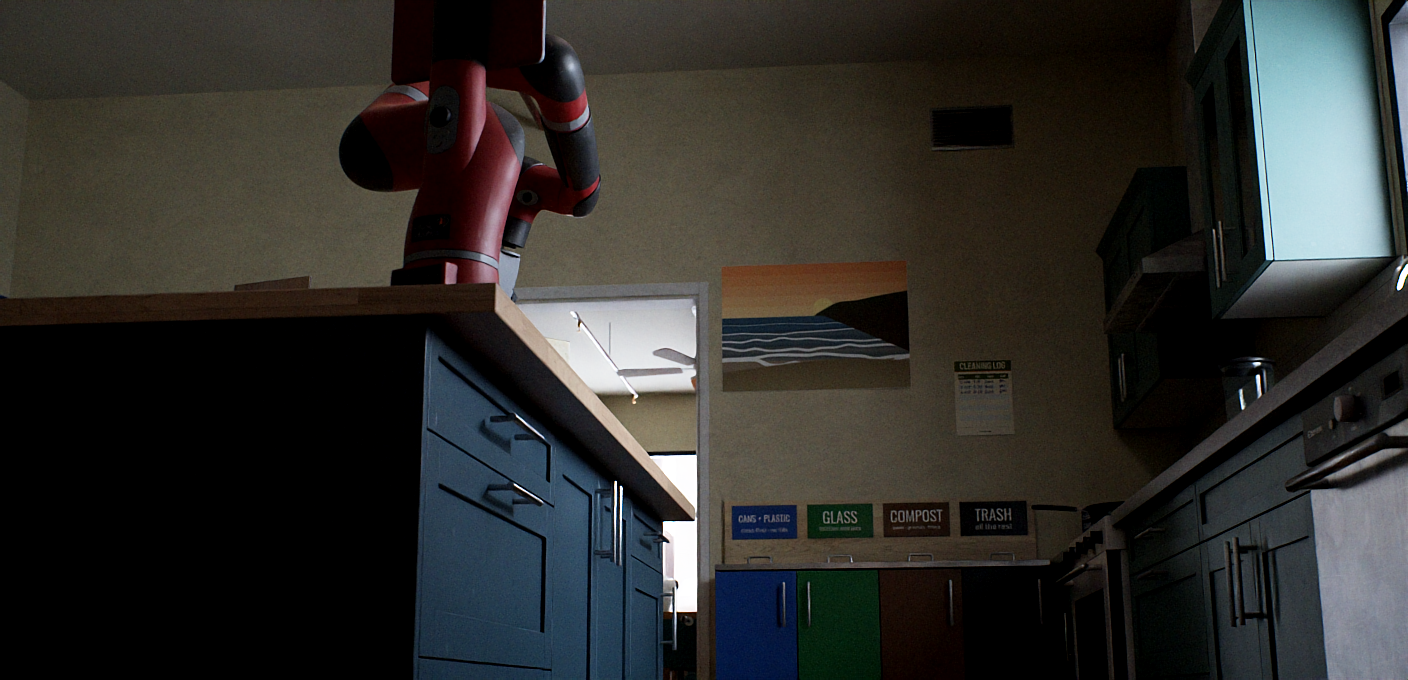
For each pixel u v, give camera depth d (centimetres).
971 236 641.5
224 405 192.2
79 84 682.2
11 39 635.8
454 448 203.5
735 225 653.1
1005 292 634.7
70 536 190.4
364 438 189.4
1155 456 613.6
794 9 612.1
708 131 663.9
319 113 684.4
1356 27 390.8
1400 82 376.7
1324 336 435.9
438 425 196.0
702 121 665.2
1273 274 392.5
